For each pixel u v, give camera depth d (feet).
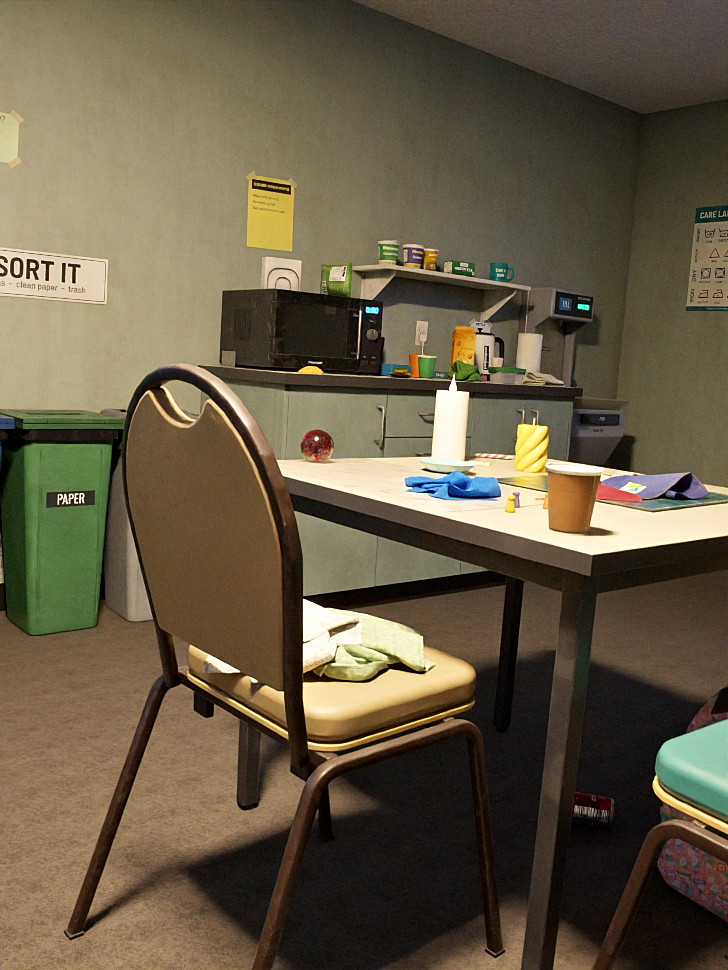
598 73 14.221
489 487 4.938
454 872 5.551
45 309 10.072
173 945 4.668
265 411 10.280
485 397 11.972
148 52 10.347
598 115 15.497
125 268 10.591
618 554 3.736
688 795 3.524
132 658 9.018
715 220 15.228
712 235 15.286
